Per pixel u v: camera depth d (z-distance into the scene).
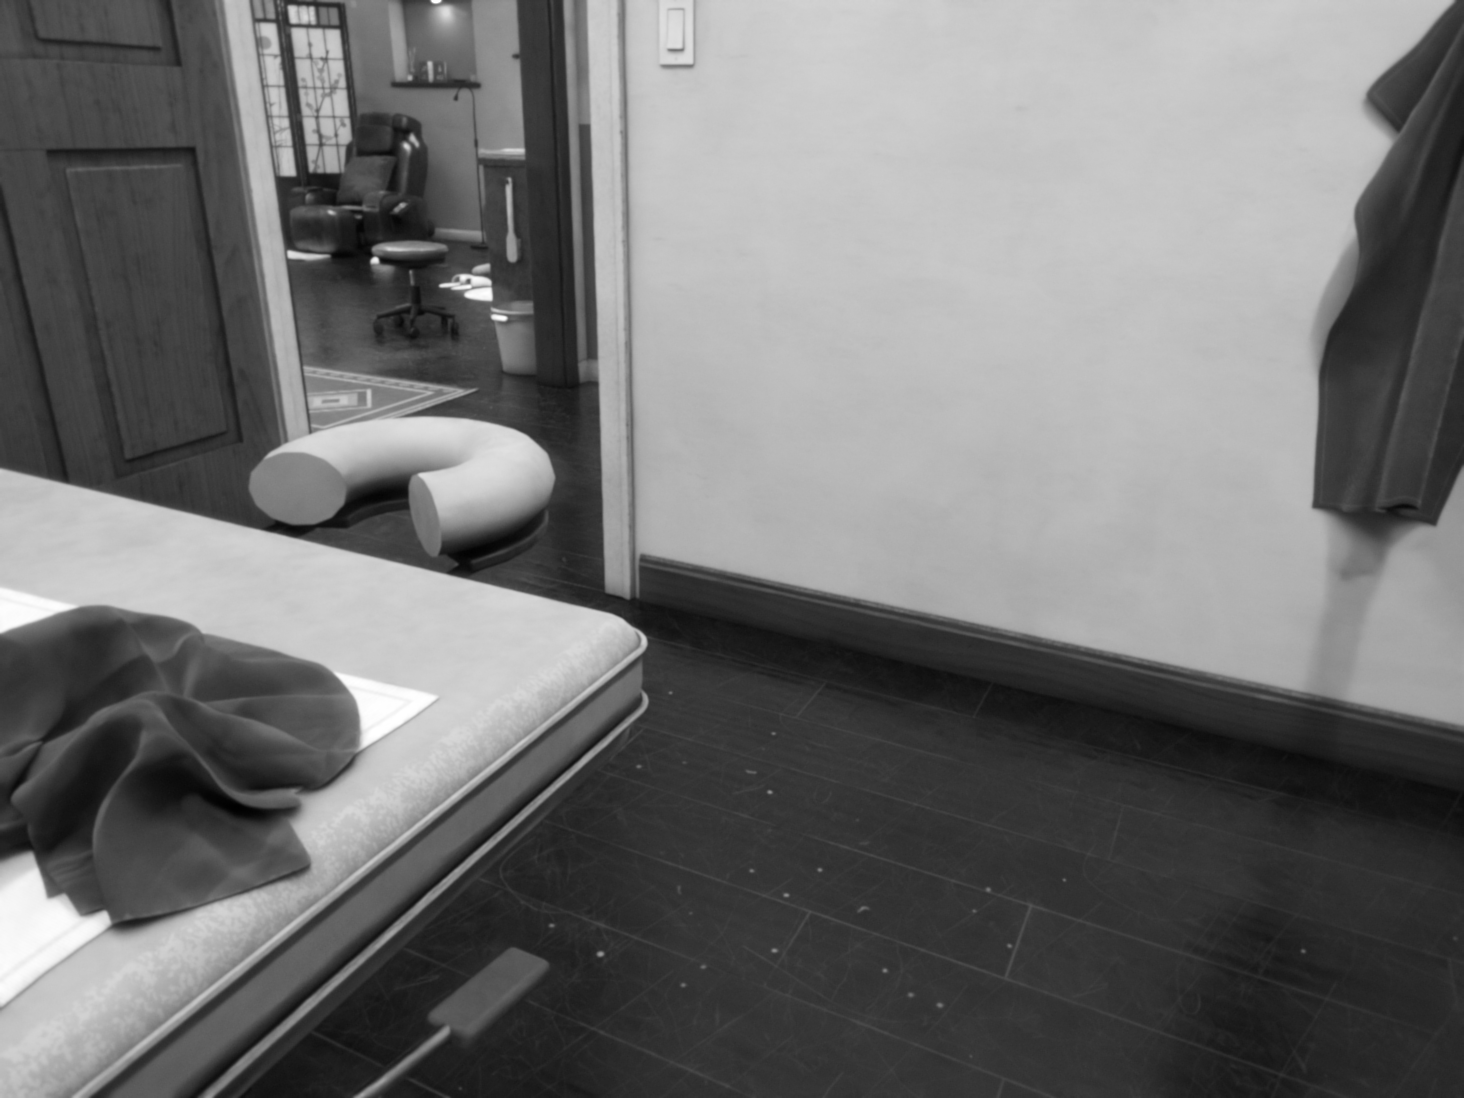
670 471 2.285
